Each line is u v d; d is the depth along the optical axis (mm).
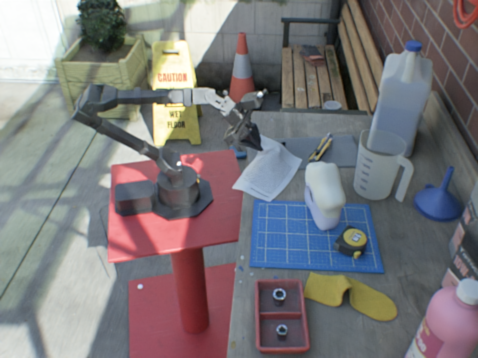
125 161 2684
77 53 3007
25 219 2297
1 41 3283
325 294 926
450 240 1051
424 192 1142
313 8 2946
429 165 1275
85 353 1731
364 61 2147
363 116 1480
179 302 1682
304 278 962
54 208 2362
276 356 824
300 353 824
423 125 1439
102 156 2722
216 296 1922
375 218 1107
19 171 2603
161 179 1320
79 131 2933
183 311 1700
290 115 1482
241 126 1186
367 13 2556
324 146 1316
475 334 646
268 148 1236
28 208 2361
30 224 2270
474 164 1117
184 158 1536
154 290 1944
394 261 1000
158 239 1244
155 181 1439
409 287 946
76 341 1769
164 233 1262
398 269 983
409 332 864
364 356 825
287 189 1190
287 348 804
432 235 1063
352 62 2354
